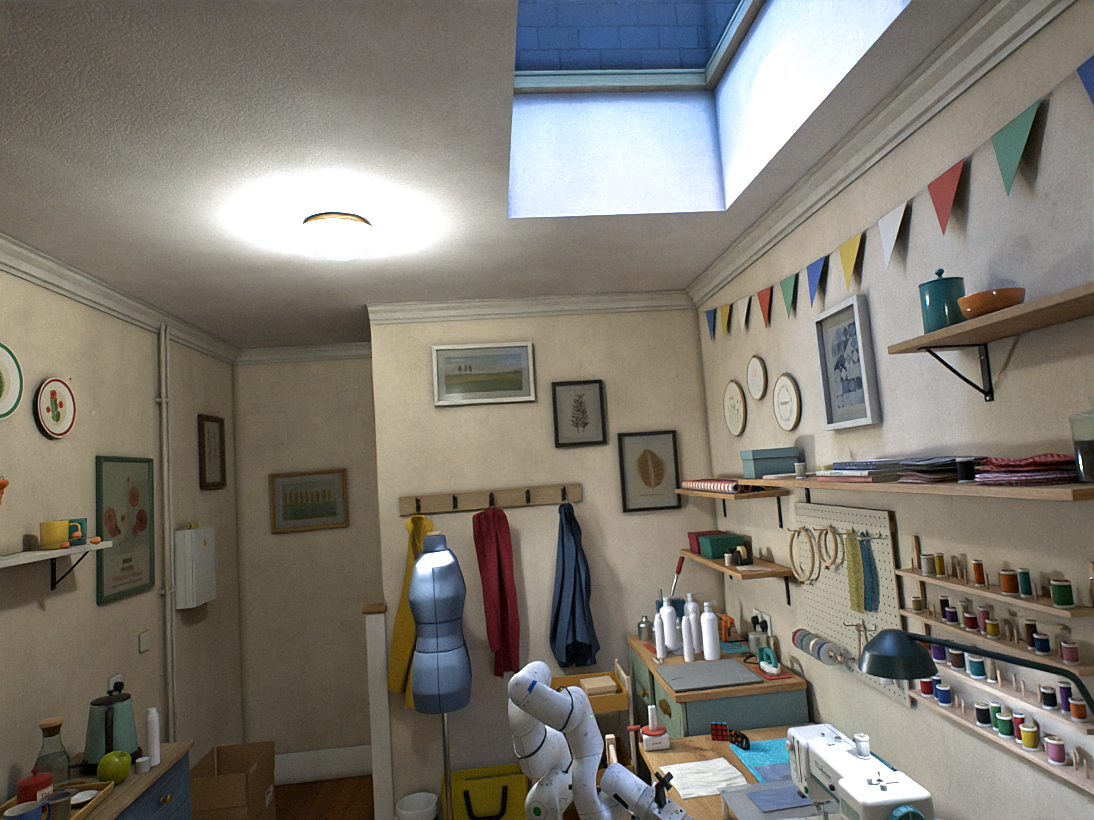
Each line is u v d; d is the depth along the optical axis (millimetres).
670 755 2294
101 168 1791
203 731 3528
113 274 2641
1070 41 1272
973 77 1508
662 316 3575
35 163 1740
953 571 1694
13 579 2223
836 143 1959
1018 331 1391
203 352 3815
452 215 2291
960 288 1496
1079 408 1302
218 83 1456
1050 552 1393
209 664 3650
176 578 3323
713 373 3402
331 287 3029
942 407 1696
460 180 2023
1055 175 1323
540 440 3452
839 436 2208
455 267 2869
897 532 1921
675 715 2569
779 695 2509
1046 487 1135
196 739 3444
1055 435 1362
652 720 2371
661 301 3550
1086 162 1254
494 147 1833
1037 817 1472
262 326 3664
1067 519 1346
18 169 1764
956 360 1635
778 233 2518
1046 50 1326
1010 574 1434
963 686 1684
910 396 1823
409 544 3235
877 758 1535
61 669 2434
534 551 3396
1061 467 1202
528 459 3437
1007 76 1426
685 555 3467
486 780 3116
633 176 2411
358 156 1828
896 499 1916
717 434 3400
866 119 1810
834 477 1809
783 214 2415
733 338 3097
